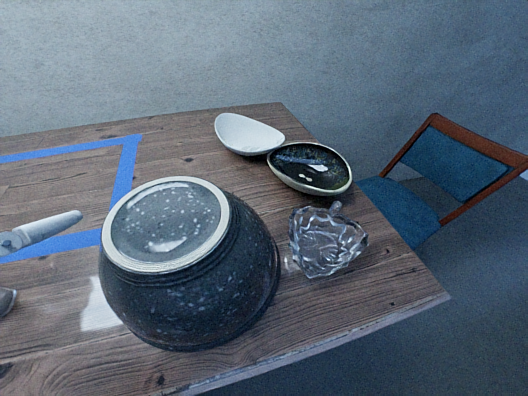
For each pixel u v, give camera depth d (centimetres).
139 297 17.0
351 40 66.0
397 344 85.3
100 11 45.5
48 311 25.5
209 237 18.3
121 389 20.5
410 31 67.6
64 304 26.2
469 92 99.3
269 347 23.9
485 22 70.6
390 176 150.1
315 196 41.4
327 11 57.5
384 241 34.5
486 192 67.5
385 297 28.1
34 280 28.2
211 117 63.6
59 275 28.9
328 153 43.2
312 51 66.2
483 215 137.6
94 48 50.9
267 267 23.9
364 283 29.5
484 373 77.1
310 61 68.8
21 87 52.8
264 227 26.5
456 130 72.4
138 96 64.0
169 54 56.9
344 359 81.7
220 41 57.6
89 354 22.5
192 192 22.3
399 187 92.1
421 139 82.0
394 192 88.9
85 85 57.1
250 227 22.7
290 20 57.4
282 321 25.9
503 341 85.0
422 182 160.4
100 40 49.9
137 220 19.6
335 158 42.4
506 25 73.4
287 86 74.6
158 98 66.3
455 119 114.7
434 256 115.4
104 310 26.0
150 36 52.3
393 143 118.5
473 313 93.6
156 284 16.4
